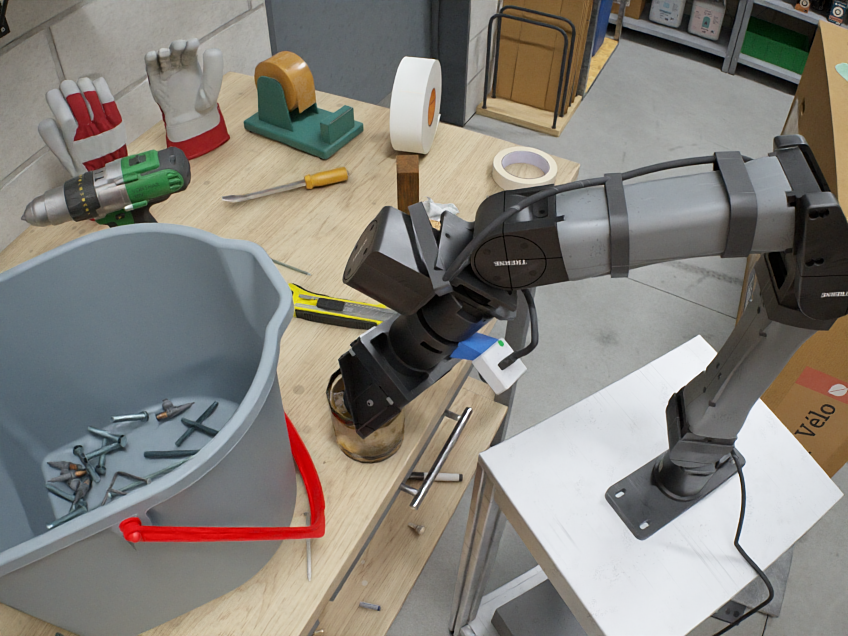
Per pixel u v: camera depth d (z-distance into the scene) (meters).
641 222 0.431
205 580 0.557
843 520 1.540
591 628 0.647
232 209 1.002
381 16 2.101
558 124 2.738
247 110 1.203
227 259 0.568
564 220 0.454
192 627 0.581
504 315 0.529
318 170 1.067
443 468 1.457
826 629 1.337
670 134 2.785
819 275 0.413
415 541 1.340
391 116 0.996
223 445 0.430
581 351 1.959
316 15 1.772
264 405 0.497
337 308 0.835
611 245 0.442
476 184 1.041
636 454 0.760
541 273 0.484
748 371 0.529
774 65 3.135
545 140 2.714
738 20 3.008
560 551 0.681
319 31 1.819
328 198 1.017
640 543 0.683
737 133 2.827
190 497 0.447
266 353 0.480
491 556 0.980
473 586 1.067
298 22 1.710
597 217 0.442
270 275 0.535
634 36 3.505
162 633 0.574
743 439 0.769
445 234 0.510
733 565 0.657
